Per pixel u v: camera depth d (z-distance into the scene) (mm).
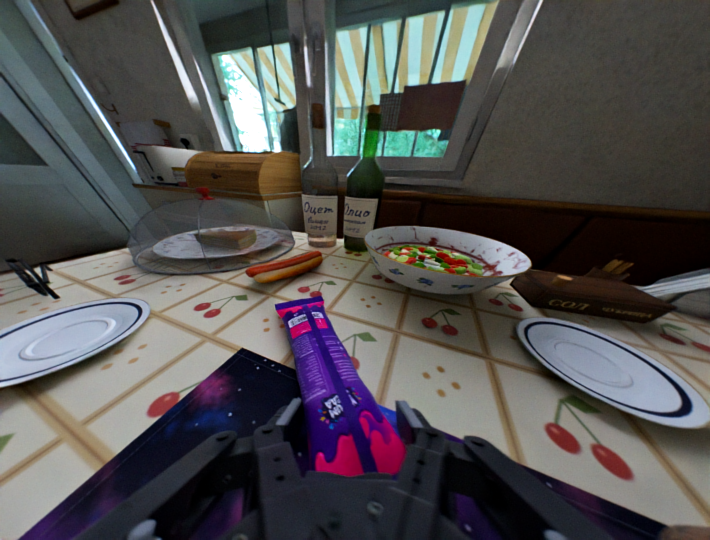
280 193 758
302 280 299
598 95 473
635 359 177
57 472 102
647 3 386
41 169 1392
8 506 92
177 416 126
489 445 80
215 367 161
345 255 402
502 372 168
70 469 103
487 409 140
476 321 229
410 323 221
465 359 179
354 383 128
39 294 239
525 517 56
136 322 189
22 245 1411
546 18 435
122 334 174
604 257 612
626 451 121
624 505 101
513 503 59
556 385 160
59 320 191
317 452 97
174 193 840
